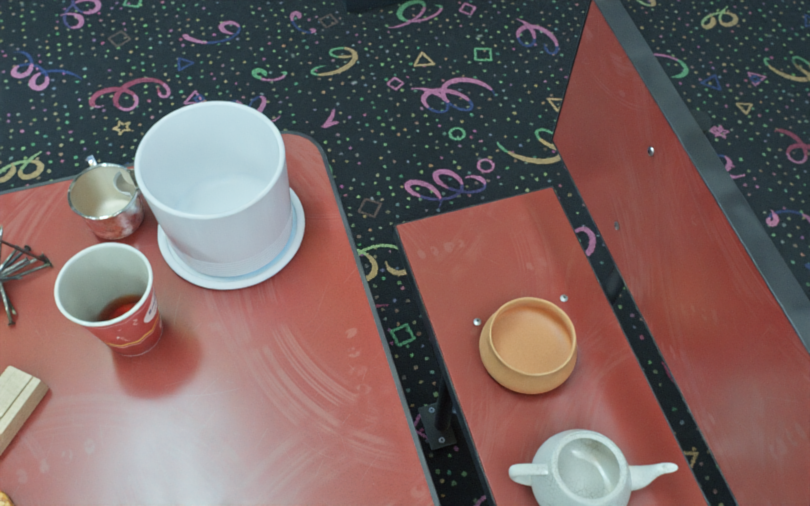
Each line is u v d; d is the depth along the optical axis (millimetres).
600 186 1084
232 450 797
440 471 1534
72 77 2019
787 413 794
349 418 817
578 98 1082
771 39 2146
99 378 832
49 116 1953
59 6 2146
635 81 921
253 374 839
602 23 963
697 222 868
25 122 1942
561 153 1188
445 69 2063
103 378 832
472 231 1279
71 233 921
